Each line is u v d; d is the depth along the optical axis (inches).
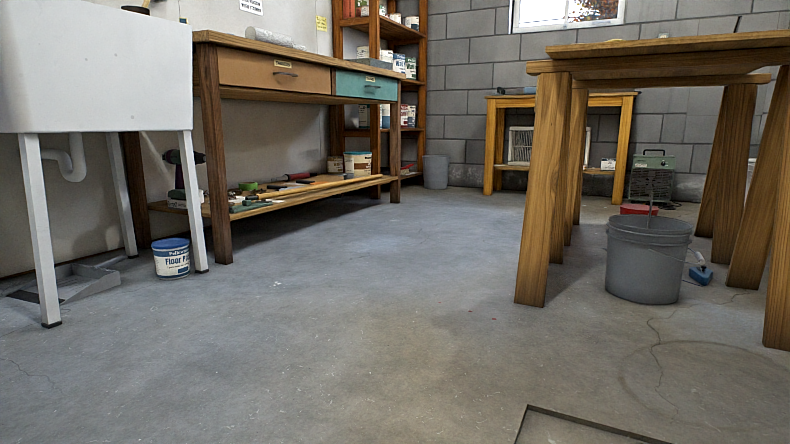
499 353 42.58
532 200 54.52
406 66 143.76
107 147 72.84
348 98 95.84
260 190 89.15
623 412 33.93
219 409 34.21
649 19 119.73
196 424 32.51
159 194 81.96
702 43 43.46
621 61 51.50
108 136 67.21
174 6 81.01
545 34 131.80
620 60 51.52
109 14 48.64
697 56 48.25
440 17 144.68
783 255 43.75
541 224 53.83
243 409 34.22
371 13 117.70
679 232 51.84
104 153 72.51
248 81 69.29
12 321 49.23
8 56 41.61
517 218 102.55
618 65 51.71
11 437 31.14
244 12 95.65
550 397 35.77
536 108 55.27
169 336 45.85
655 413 33.82
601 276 63.95
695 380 38.17
